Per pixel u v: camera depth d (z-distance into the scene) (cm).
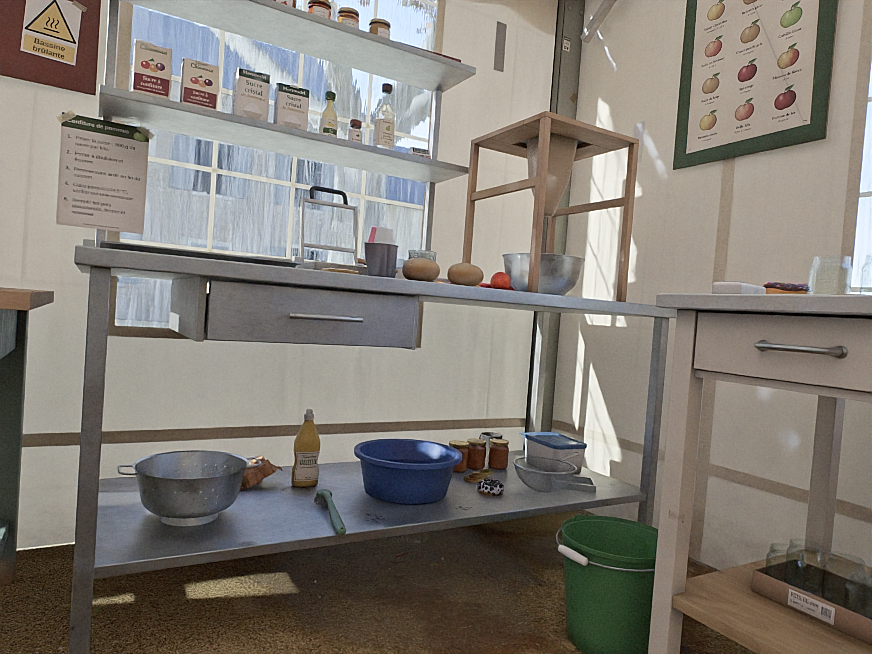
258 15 166.7
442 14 231.5
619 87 242.1
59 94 170.4
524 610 157.7
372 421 226.8
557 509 173.1
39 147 168.8
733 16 196.7
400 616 149.9
